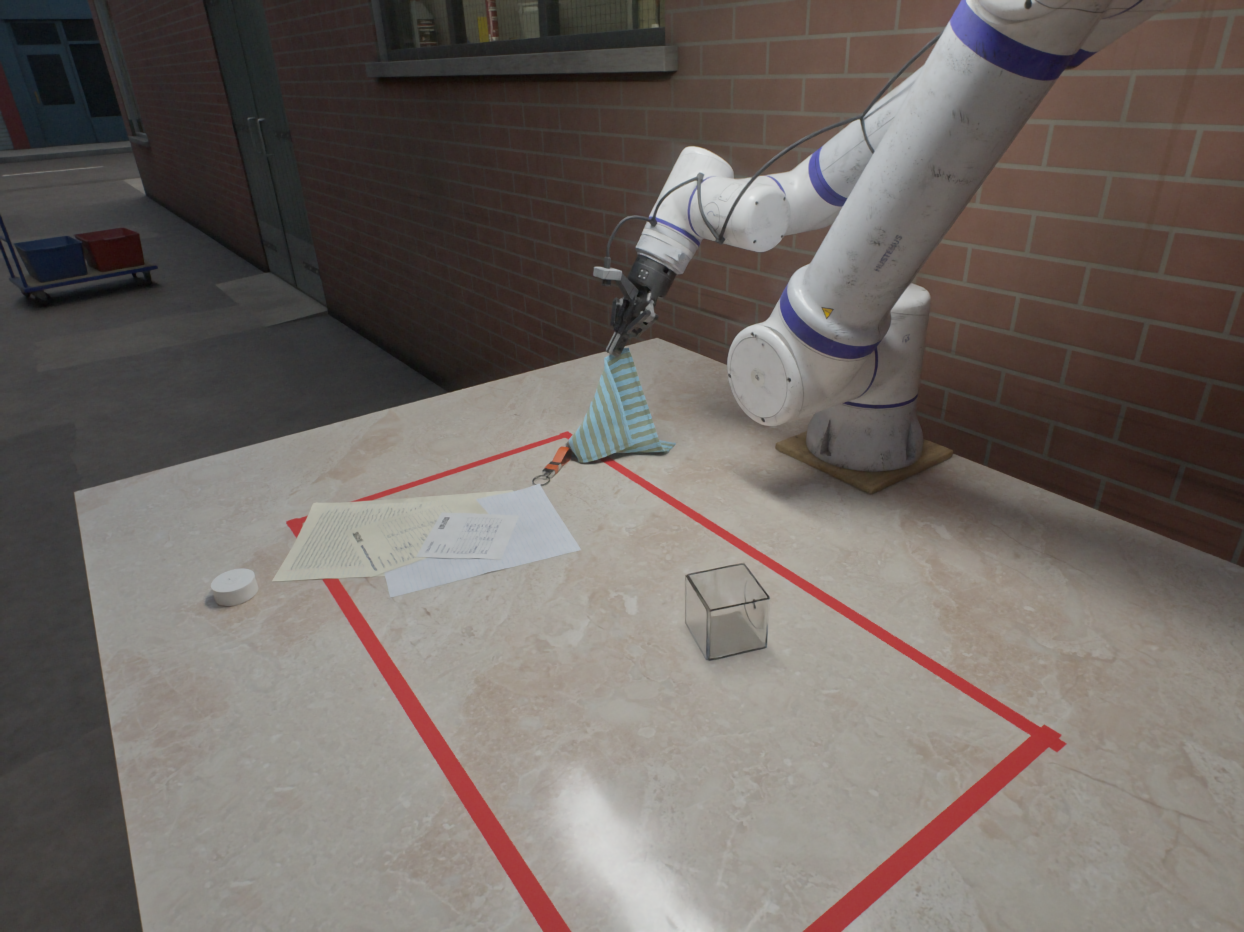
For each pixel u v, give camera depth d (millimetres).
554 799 777
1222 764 784
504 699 901
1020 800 756
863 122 1129
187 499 1356
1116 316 1357
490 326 3369
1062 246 1394
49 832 1740
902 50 1525
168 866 727
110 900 1590
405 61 3170
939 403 1693
